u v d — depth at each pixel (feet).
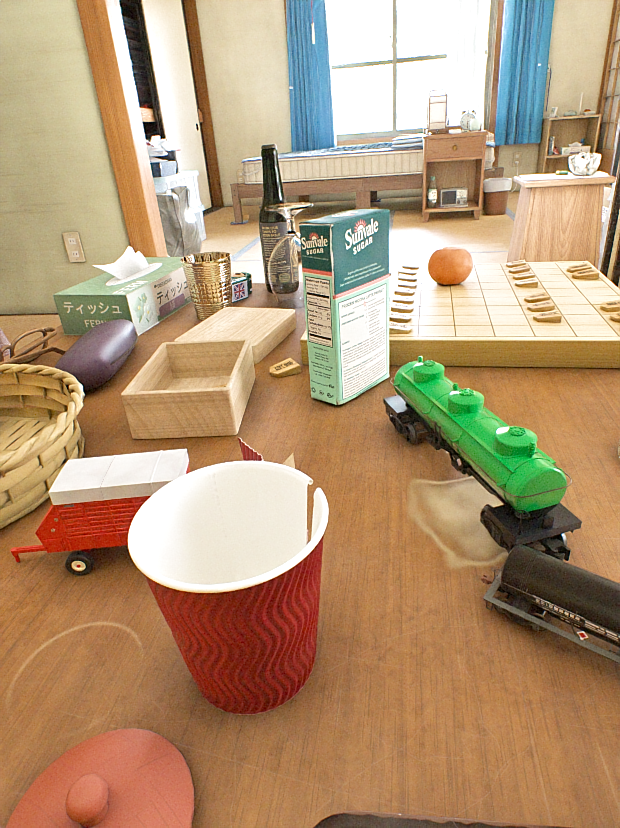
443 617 0.981
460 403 1.226
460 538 1.163
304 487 0.858
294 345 2.288
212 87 18.133
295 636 0.787
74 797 0.652
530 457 1.050
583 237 7.194
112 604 1.063
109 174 7.287
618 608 0.826
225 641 0.731
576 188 6.976
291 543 0.931
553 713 0.810
